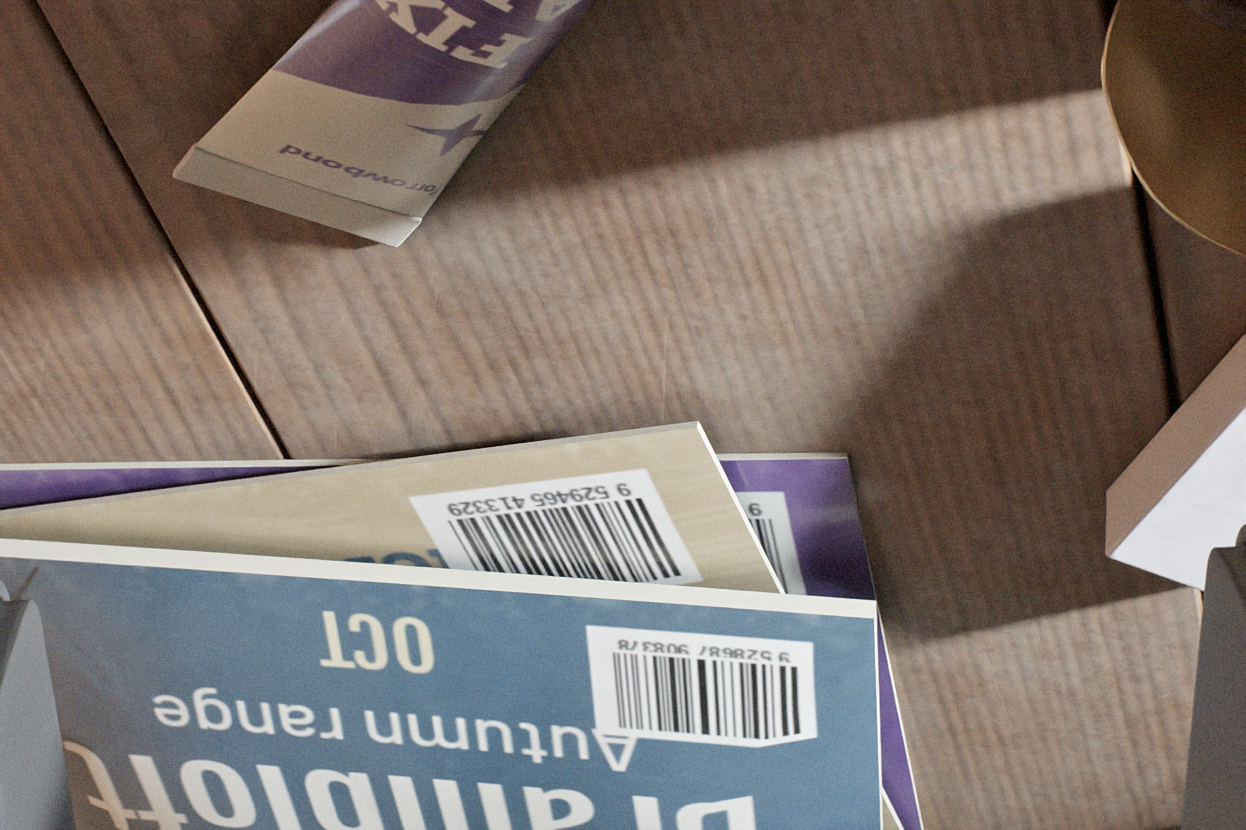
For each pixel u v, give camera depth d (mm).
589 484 443
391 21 351
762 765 477
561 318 421
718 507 443
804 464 438
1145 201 385
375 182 393
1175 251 388
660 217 399
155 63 391
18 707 146
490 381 437
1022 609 463
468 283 418
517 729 480
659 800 487
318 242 416
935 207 389
